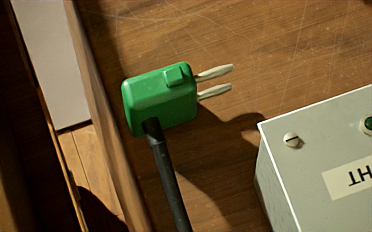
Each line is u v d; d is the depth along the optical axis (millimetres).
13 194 374
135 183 423
